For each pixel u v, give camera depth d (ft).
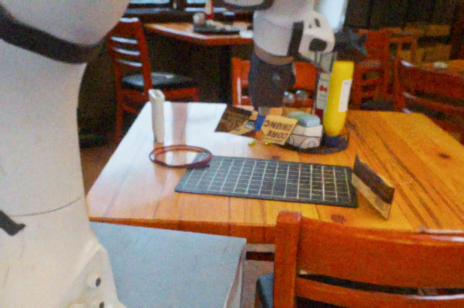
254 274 7.214
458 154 4.091
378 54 9.872
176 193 3.172
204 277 2.090
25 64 1.204
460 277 2.276
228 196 3.153
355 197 3.198
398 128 4.711
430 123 4.918
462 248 2.129
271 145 4.106
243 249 2.327
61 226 1.528
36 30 1.127
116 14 1.197
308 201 3.115
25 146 1.352
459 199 3.262
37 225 1.481
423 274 2.253
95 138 11.692
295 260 2.342
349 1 15.608
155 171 3.494
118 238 2.357
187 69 13.469
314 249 2.297
